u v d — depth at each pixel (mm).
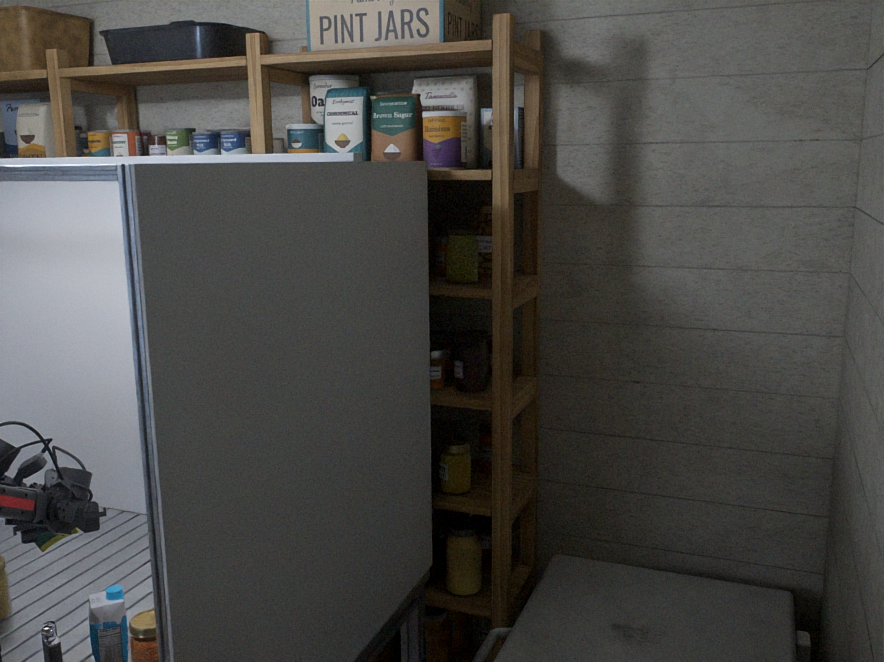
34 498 1472
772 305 1943
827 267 1885
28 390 2396
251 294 1231
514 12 2036
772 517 2033
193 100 2422
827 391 1934
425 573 1992
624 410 2119
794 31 1822
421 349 1860
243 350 1221
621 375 2105
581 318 2116
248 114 2360
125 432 2290
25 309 2342
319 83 2105
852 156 1826
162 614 1107
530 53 1906
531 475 2176
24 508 1447
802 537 2016
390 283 1685
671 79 1933
